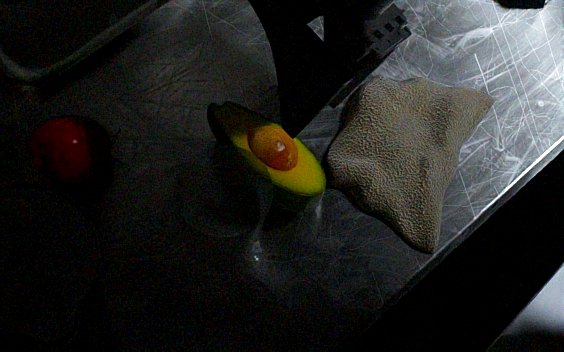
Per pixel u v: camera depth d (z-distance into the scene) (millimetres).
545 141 1176
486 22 1214
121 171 1145
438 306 1819
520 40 1210
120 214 1131
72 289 877
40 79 1162
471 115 1169
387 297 1118
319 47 1010
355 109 1160
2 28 1183
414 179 1134
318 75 1027
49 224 892
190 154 1154
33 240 888
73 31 1186
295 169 1115
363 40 1013
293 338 1101
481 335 2006
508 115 1183
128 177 1143
